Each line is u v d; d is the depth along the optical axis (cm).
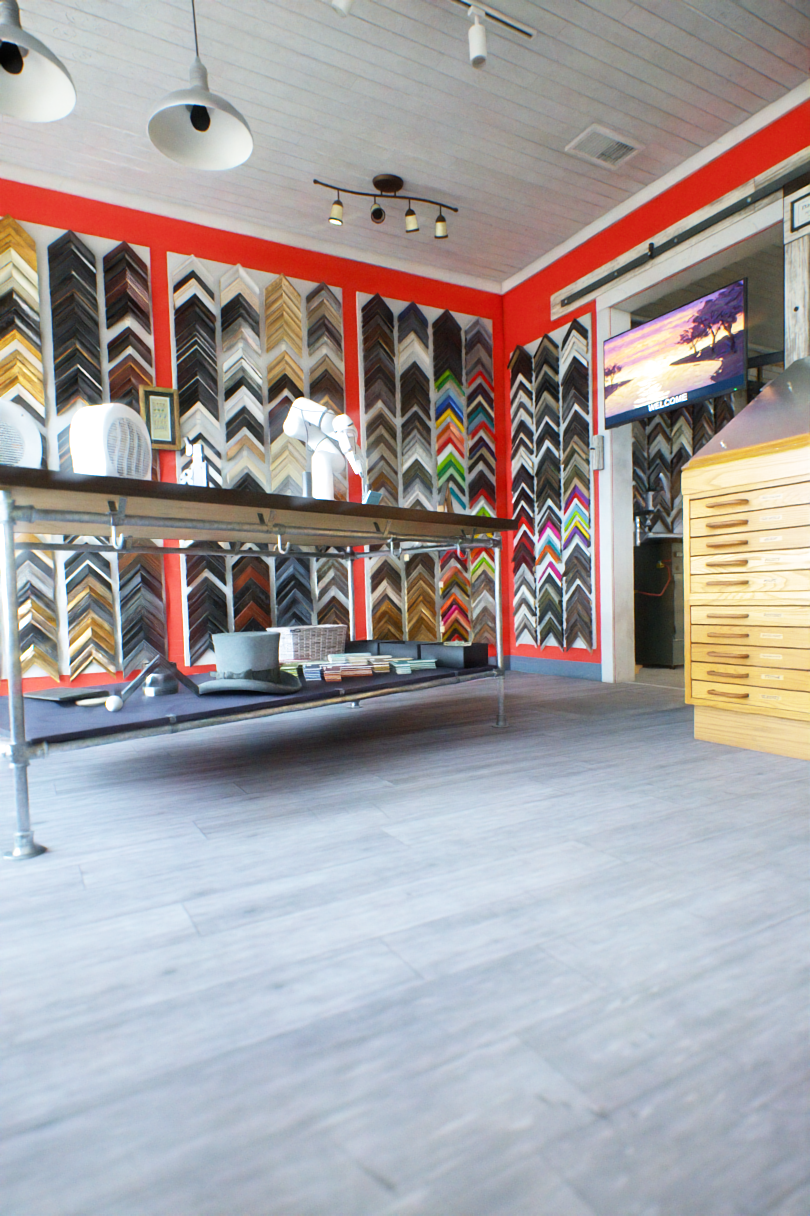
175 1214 63.0
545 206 391.6
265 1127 73.1
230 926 118.5
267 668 217.9
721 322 320.0
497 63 285.0
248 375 400.0
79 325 355.2
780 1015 89.7
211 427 391.7
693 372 334.3
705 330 327.5
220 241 392.3
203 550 286.5
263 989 99.1
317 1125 73.2
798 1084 77.2
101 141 325.9
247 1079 80.5
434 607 465.8
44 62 187.4
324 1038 87.7
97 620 364.1
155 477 375.0
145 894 132.5
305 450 417.3
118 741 170.4
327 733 285.5
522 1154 68.7
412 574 456.4
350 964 105.2
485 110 312.2
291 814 179.3
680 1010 91.4
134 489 166.3
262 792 200.6
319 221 400.4
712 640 243.6
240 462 398.2
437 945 110.1
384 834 162.3
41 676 354.6
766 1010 90.9
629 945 108.5
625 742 252.9
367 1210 62.9
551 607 455.5
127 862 149.2
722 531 237.9
